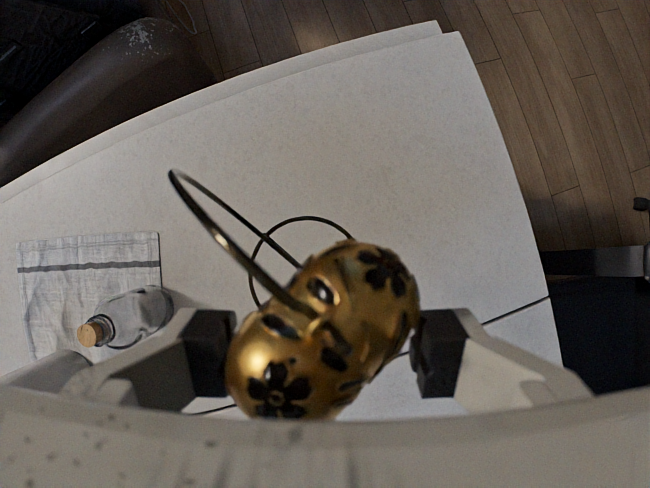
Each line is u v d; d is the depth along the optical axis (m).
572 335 0.538
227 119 0.291
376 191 0.291
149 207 0.292
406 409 0.295
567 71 1.017
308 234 0.292
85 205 0.293
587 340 0.538
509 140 1.024
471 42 1.017
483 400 0.072
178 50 0.519
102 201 0.293
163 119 0.325
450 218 0.292
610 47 1.013
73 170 0.292
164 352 0.072
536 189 1.026
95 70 0.453
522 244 0.292
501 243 0.292
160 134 0.291
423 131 0.290
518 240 0.292
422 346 0.083
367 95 0.290
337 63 0.289
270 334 0.071
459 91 0.289
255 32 1.020
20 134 0.453
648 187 1.023
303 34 1.020
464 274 0.292
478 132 0.290
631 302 0.530
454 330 0.079
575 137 1.022
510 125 1.023
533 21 1.014
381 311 0.072
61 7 0.389
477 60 1.019
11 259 0.294
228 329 0.088
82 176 0.292
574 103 1.019
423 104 0.290
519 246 0.292
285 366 0.066
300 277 0.081
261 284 0.058
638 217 1.026
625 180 1.023
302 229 0.292
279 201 0.292
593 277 0.545
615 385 0.545
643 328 0.513
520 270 0.292
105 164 0.292
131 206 0.293
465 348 0.076
